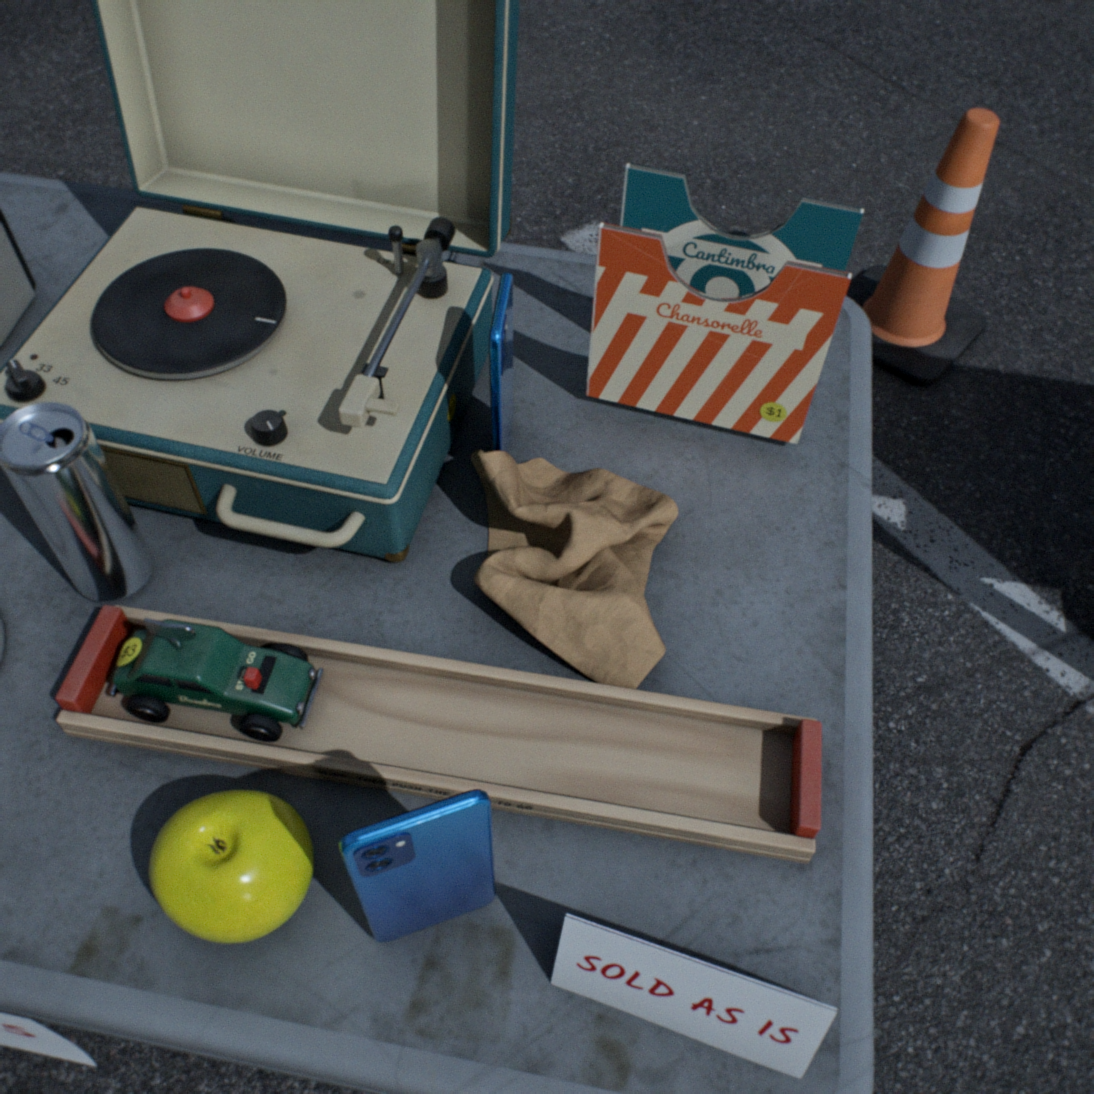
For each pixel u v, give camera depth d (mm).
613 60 2685
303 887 594
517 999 598
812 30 2809
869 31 2814
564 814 653
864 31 2814
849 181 2383
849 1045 588
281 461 720
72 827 652
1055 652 1621
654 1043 585
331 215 884
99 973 600
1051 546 1749
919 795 1469
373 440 734
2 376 763
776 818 660
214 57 845
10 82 2542
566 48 2715
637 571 772
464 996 598
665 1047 584
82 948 608
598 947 567
